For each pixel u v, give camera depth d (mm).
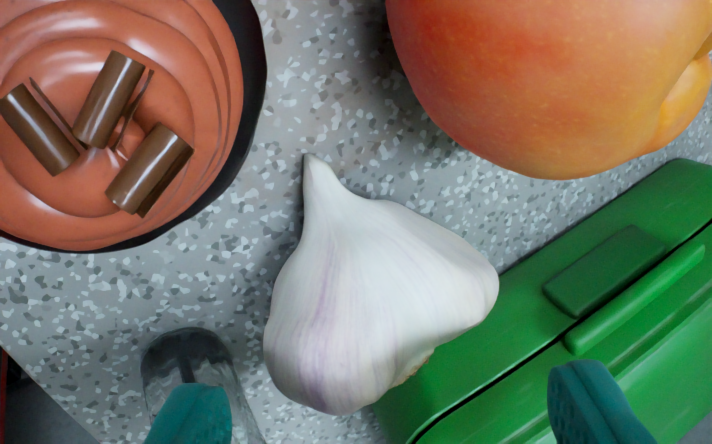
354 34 140
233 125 97
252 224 156
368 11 138
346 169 161
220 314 168
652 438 81
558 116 93
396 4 108
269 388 195
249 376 188
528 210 207
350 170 162
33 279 134
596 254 197
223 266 159
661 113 103
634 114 88
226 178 104
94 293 145
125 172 68
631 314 175
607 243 199
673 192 215
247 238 158
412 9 102
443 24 95
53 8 63
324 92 145
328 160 156
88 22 65
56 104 63
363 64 145
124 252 143
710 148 251
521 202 203
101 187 70
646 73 82
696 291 175
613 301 176
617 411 89
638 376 165
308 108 145
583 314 182
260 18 127
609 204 227
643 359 166
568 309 184
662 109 103
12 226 72
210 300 164
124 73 63
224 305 167
